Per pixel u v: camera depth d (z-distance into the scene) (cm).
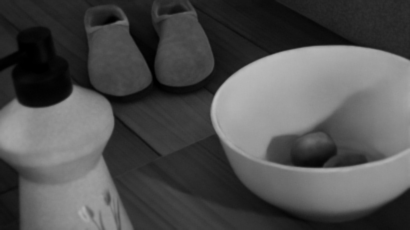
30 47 51.2
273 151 68.5
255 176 59.6
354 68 69.5
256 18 180.6
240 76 67.6
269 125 69.2
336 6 152.0
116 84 156.9
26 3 195.4
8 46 179.7
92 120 53.0
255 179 59.9
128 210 66.1
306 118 70.2
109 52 161.9
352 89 69.9
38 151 51.5
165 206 66.1
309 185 57.8
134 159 144.3
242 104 67.7
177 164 70.3
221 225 63.8
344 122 69.9
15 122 52.6
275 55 69.2
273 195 59.8
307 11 159.6
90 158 53.1
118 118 155.0
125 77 157.3
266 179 59.0
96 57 162.3
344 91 70.1
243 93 67.8
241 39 173.9
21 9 193.2
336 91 70.2
